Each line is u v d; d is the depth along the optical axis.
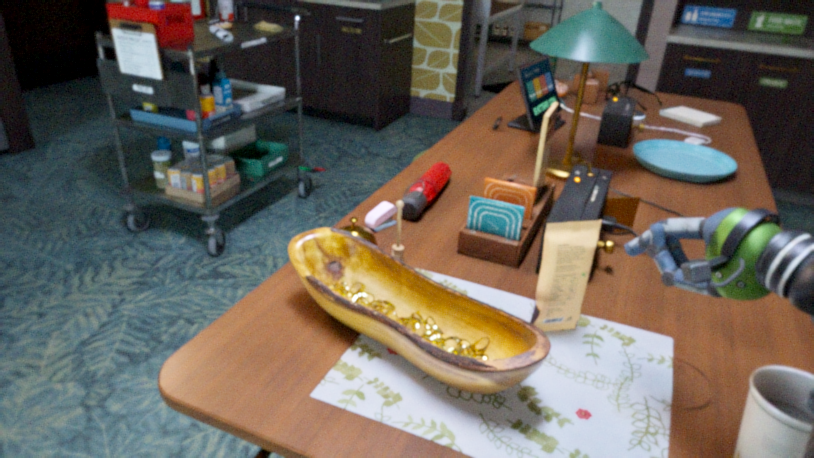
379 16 4.050
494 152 1.504
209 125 2.540
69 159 3.651
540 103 1.668
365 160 3.891
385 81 4.354
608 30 1.195
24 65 4.857
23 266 2.554
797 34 3.632
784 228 3.282
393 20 4.242
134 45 2.317
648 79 4.097
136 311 2.309
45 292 2.391
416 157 2.155
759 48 3.254
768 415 0.577
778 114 3.377
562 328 0.843
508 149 1.530
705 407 0.721
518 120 1.726
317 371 0.744
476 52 7.449
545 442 0.658
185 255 2.703
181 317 2.289
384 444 0.645
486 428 0.672
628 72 4.119
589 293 0.937
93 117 4.399
